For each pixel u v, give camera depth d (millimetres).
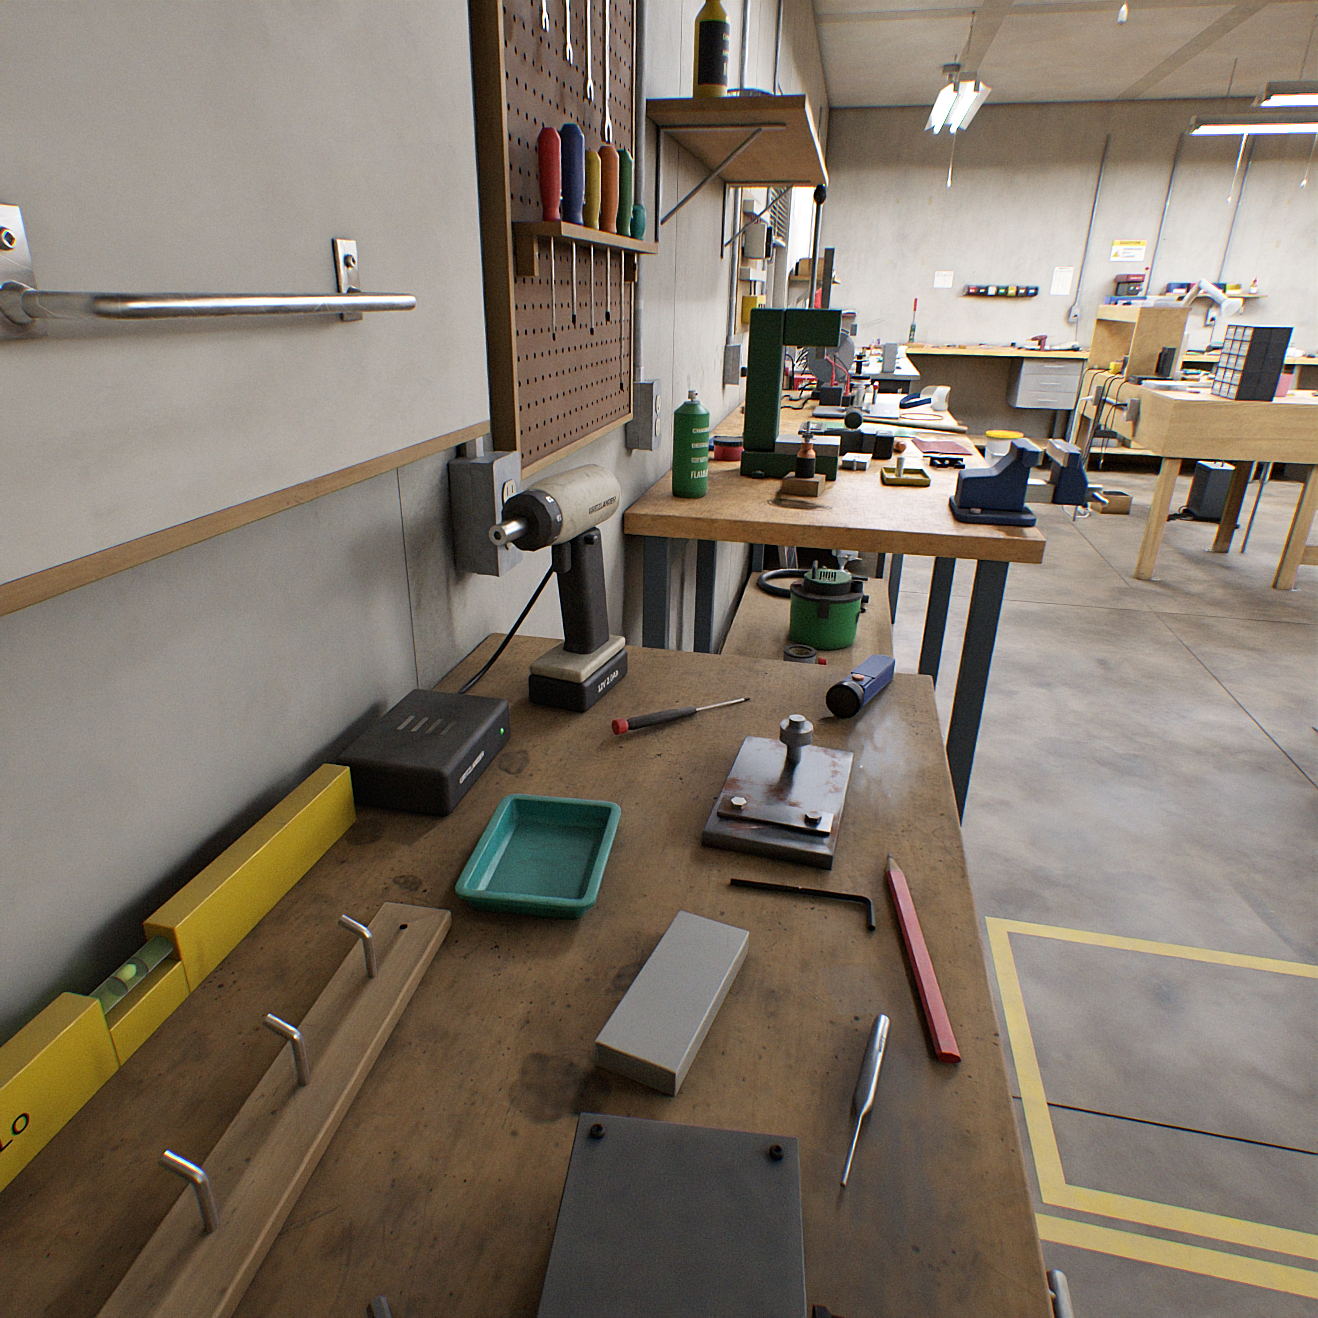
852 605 2854
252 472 470
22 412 336
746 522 1483
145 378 393
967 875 582
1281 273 6569
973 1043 451
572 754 726
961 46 5072
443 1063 435
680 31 1604
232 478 455
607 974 493
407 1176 379
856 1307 333
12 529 336
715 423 2521
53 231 341
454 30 642
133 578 471
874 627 3110
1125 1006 1702
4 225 318
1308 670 3264
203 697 534
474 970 495
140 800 492
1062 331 7030
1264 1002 1717
